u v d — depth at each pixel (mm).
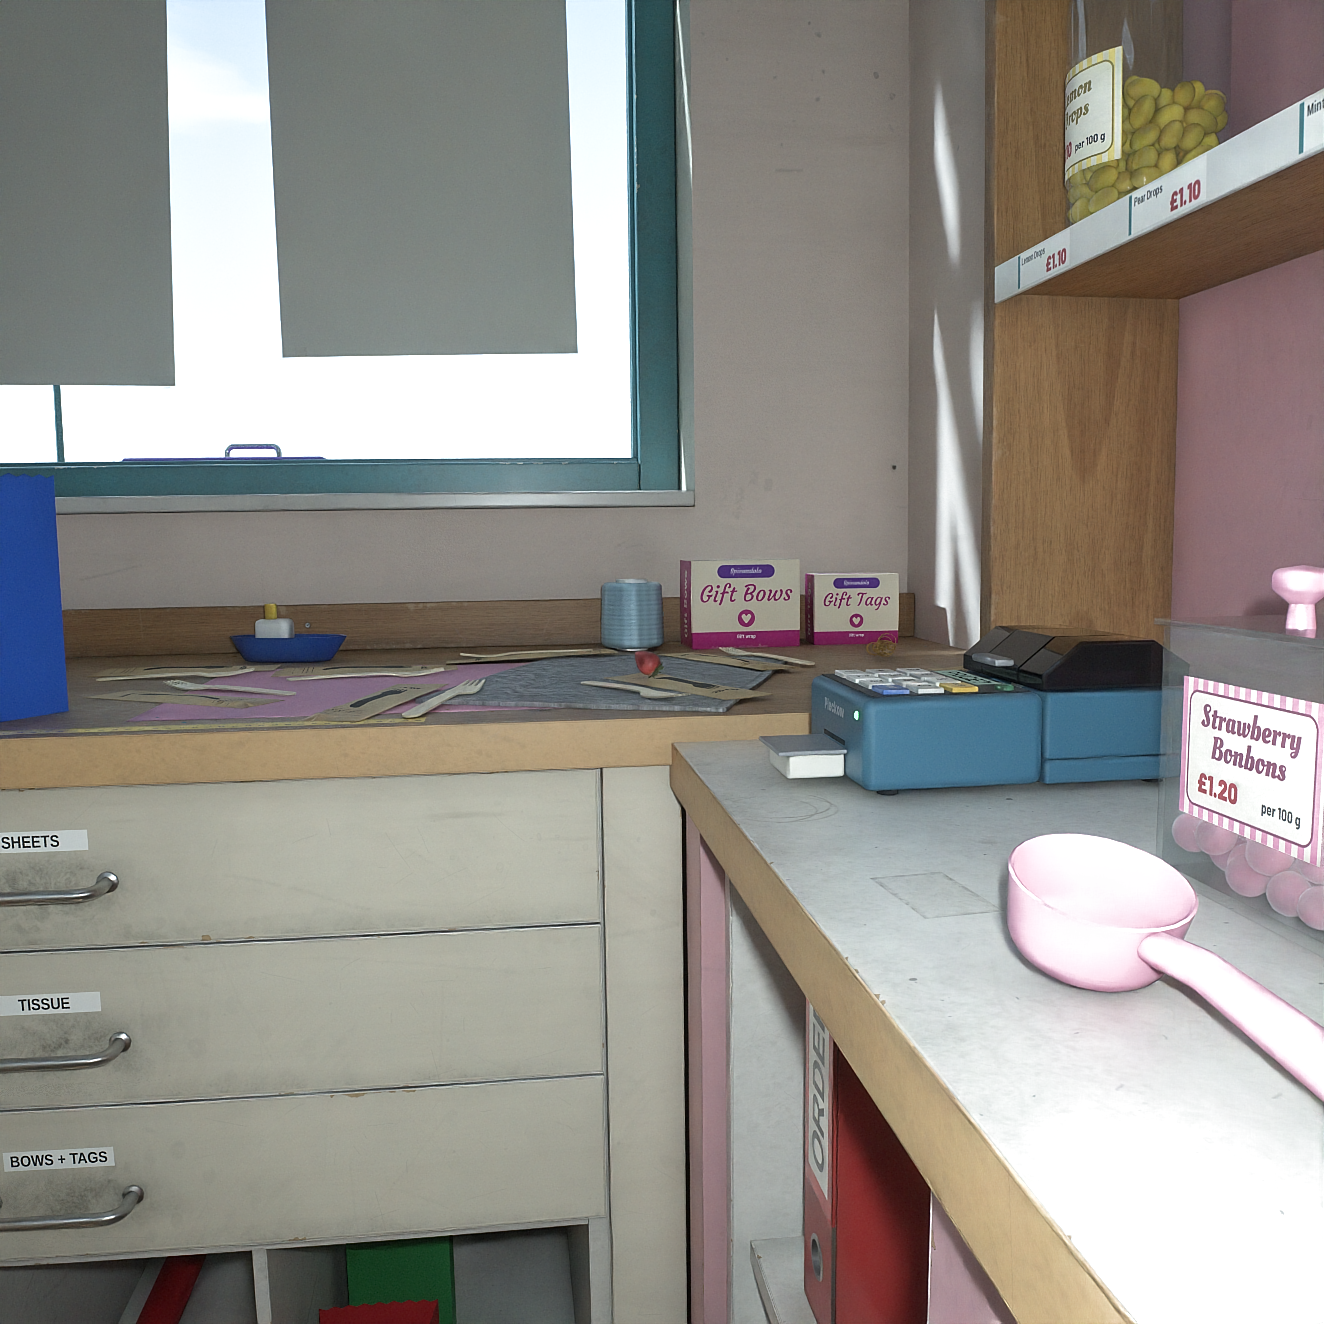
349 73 1593
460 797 905
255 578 1490
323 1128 917
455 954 917
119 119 1558
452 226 1634
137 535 1464
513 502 1513
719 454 1556
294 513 1488
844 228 1547
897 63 1533
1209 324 879
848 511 1589
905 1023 381
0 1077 878
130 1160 898
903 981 417
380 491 1630
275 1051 905
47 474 1566
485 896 916
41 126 1545
